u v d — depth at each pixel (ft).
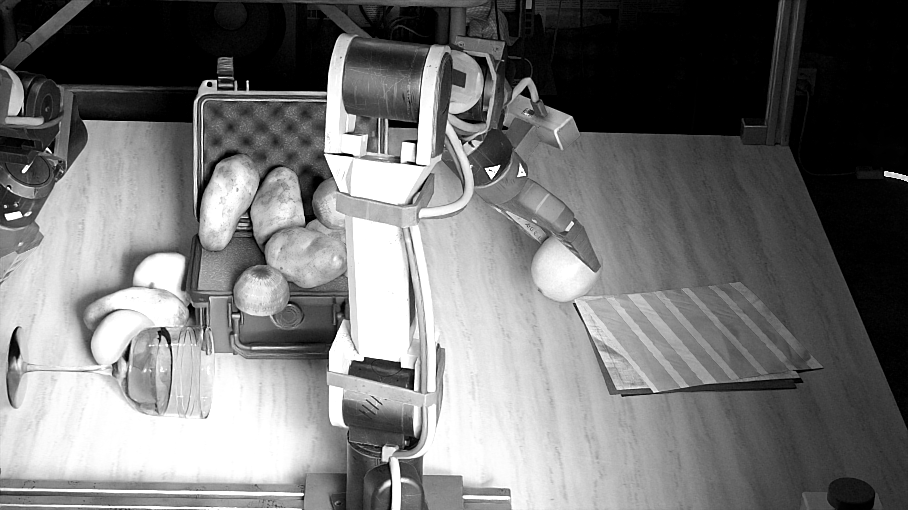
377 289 4.986
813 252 7.377
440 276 7.096
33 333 6.626
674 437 6.205
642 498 5.899
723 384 6.489
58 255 7.127
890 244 13.079
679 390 6.445
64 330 6.652
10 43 12.565
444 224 7.467
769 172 7.995
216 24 12.168
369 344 5.109
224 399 6.303
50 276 6.984
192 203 7.543
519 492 5.902
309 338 6.540
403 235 4.819
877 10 13.614
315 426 6.182
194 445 6.061
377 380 5.224
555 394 6.407
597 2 13.611
